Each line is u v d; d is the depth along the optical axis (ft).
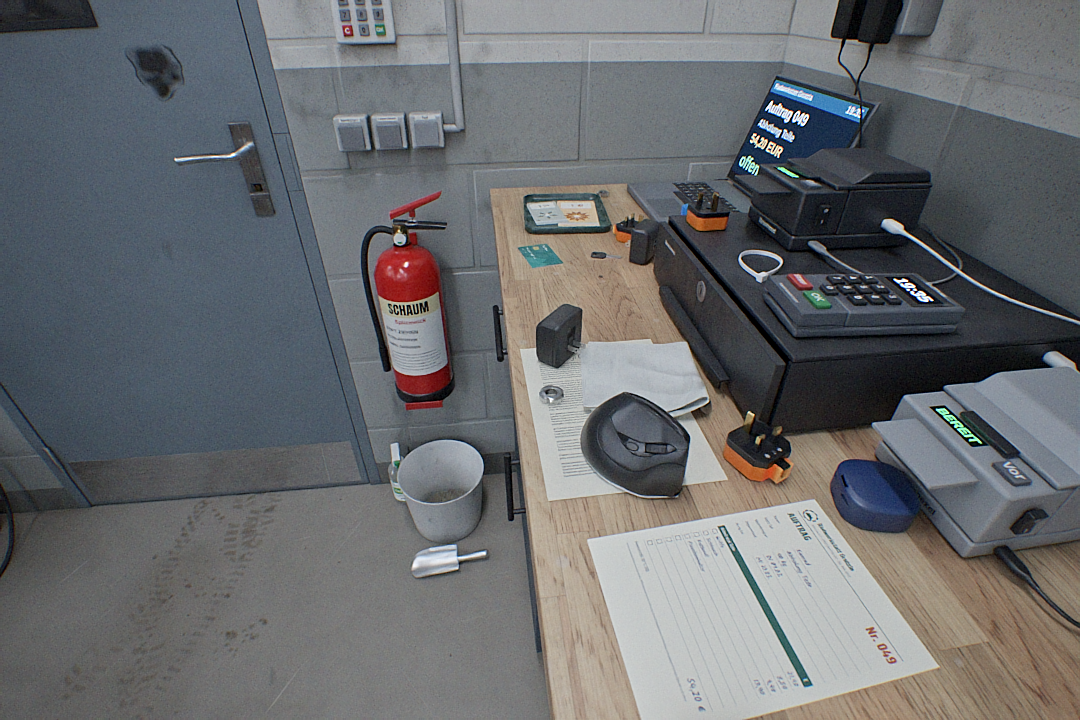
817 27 3.213
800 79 3.435
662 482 1.466
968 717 1.040
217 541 4.959
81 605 4.399
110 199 3.600
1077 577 1.291
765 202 2.270
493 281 4.336
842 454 1.658
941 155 2.415
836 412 1.688
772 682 1.106
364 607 4.441
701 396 1.747
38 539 4.934
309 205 3.797
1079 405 1.359
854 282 1.688
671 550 1.376
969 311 1.753
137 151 3.448
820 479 1.574
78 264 3.831
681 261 2.242
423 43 3.301
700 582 1.301
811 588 1.284
